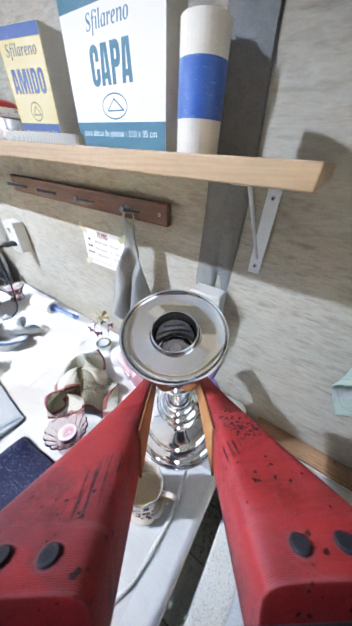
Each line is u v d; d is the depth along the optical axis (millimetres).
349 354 405
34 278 1032
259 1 259
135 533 392
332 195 311
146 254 563
